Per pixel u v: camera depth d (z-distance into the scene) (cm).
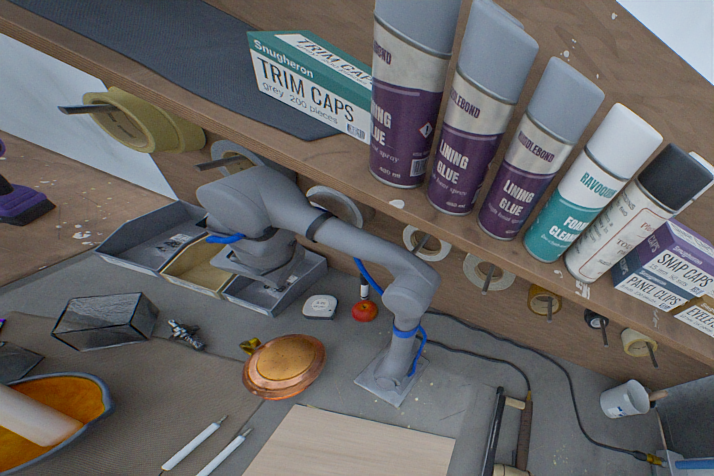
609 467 81.2
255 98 27.6
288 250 41.9
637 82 35.2
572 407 88.2
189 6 32.1
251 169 29.3
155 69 23.7
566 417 84.8
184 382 50.0
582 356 95.3
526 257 33.7
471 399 73.9
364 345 69.3
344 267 77.1
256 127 25.6
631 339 73.5
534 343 93.6
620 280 38.8
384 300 35.8
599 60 34.1
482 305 80.7
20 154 59.6
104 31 23.8
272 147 25.1
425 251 63.6
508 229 31.8
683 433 98.0
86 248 55.2
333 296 73.2
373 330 72.8
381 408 62.6
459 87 21.8
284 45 26.5
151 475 42.4
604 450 84.0
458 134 24.2
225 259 41.6
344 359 65.2
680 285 37.6
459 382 75.3
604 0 30.2
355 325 71.3
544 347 94.7
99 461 40.9
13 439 37.9
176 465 44.0
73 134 106.2
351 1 33.6
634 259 37.9
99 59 22.0
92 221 58.4
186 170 58.9
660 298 40.4
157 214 60.3
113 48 23.1
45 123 104.2
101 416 40.0
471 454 65.7
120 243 56.3
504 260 31.5
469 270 65.1
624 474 82.2
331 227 31.0
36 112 100.9
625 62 33.9
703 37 58.6
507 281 66.2
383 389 63.8
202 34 30.1
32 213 53.4
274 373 46.8
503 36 18.7
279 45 26.0
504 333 91.6
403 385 64.8
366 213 55.1
